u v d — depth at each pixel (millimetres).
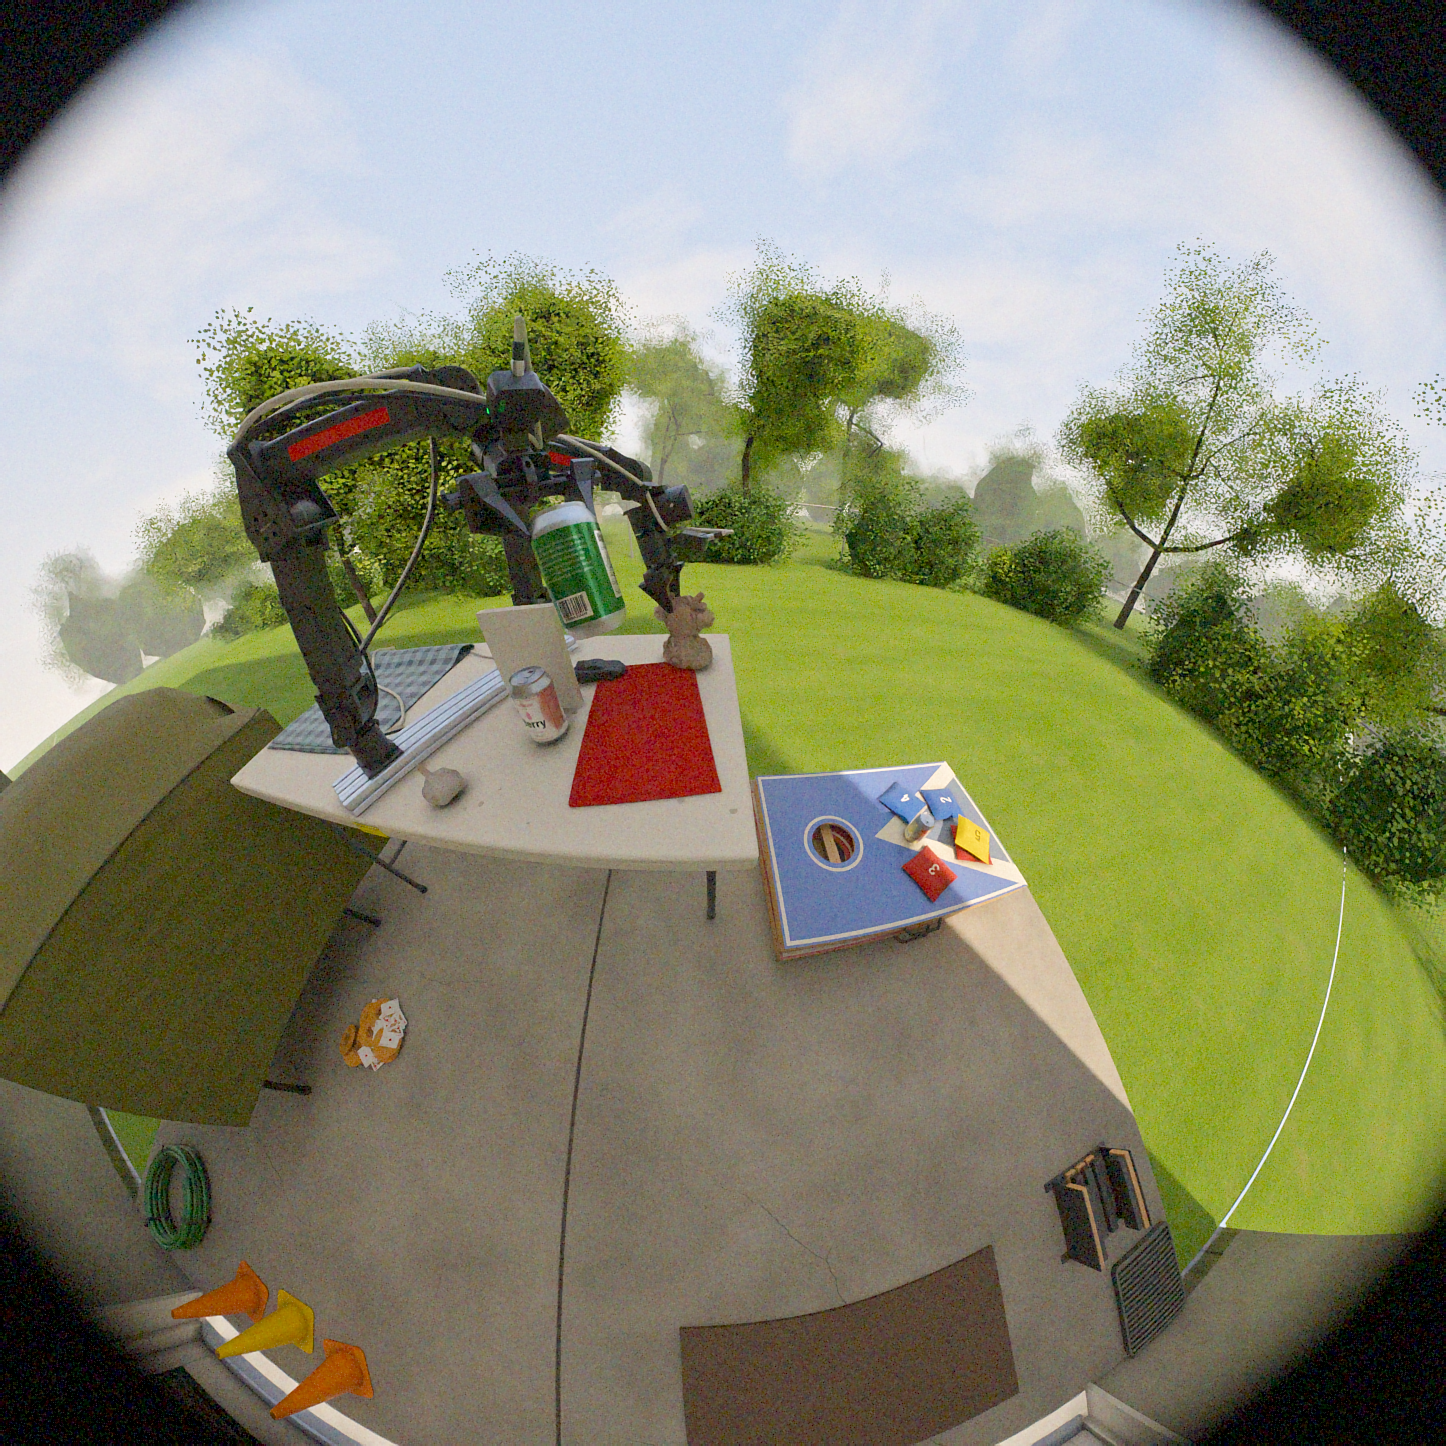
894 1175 259
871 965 702
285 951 305
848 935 672
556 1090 426
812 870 832
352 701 279
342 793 294
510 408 180
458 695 503
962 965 654
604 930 790
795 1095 449
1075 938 655
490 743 444
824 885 792
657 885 923
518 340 139
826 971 702
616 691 565
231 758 297
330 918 457
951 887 745
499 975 633
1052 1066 347
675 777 403
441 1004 524
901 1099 404
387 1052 358
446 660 657
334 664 248
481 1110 341
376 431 162
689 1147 354
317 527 185
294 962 315
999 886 719
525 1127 338
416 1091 321
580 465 247
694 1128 391
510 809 349
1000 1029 479
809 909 738
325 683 248
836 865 842
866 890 771
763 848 970
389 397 125
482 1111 340
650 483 431
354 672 283
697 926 820
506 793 368
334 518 203
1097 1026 374
